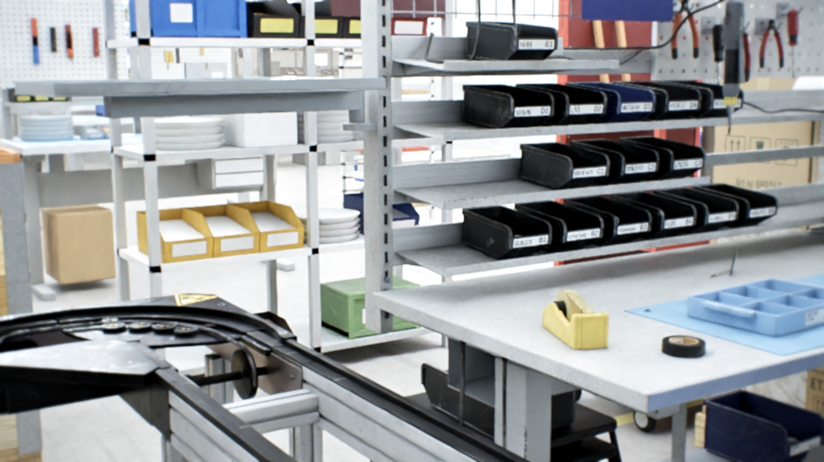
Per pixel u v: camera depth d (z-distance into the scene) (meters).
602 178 2.043
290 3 4.397
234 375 1.777
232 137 4.413
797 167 3.184
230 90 1.628
